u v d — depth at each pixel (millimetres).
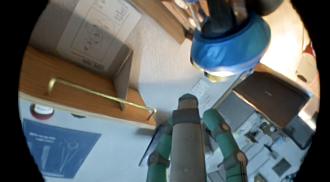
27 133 529
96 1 406
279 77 731
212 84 1008
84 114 351
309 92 557
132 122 460
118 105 476
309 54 156
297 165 3167
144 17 516
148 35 568
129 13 478
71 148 725
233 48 181
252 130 2765
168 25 556
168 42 632
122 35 516
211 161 2577
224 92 1168
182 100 112
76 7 388
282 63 285
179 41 627
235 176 102
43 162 677
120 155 996
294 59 233
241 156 116
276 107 649
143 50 598
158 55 648
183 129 75
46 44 403
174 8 462
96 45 492
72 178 892
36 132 556
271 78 754
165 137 140
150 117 521
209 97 1089
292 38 191
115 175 1150
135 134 928
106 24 466
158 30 575
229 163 117
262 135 4142
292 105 613
